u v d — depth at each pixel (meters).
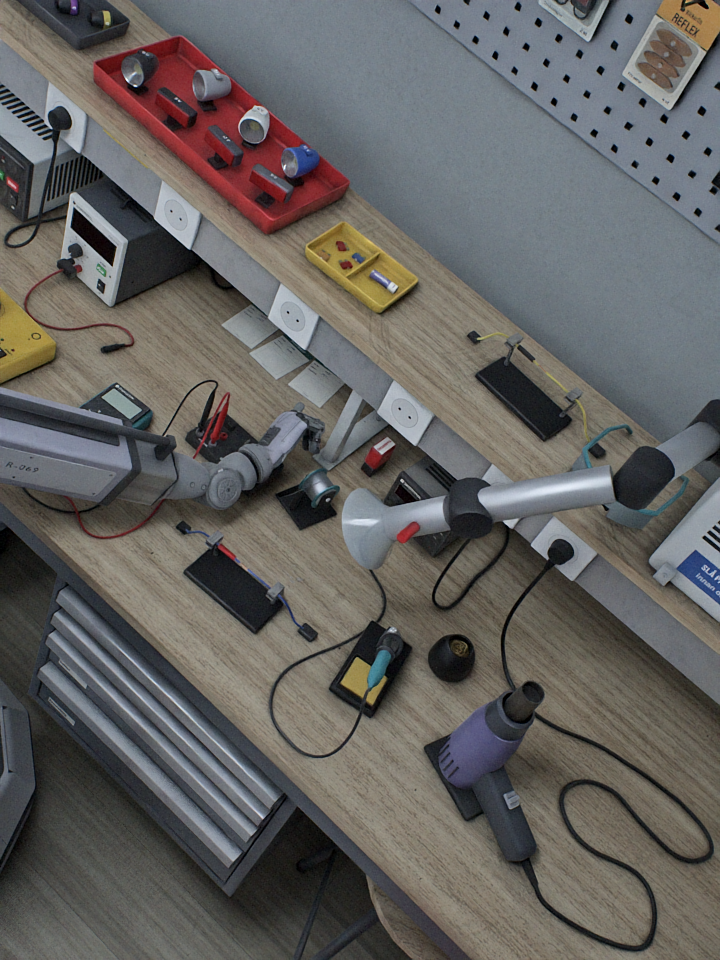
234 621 1.732
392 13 1.774
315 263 1.759
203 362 2.029
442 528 1.502
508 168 1.782
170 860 2.402
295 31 1.903
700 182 1.590
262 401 2.020
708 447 1.509
